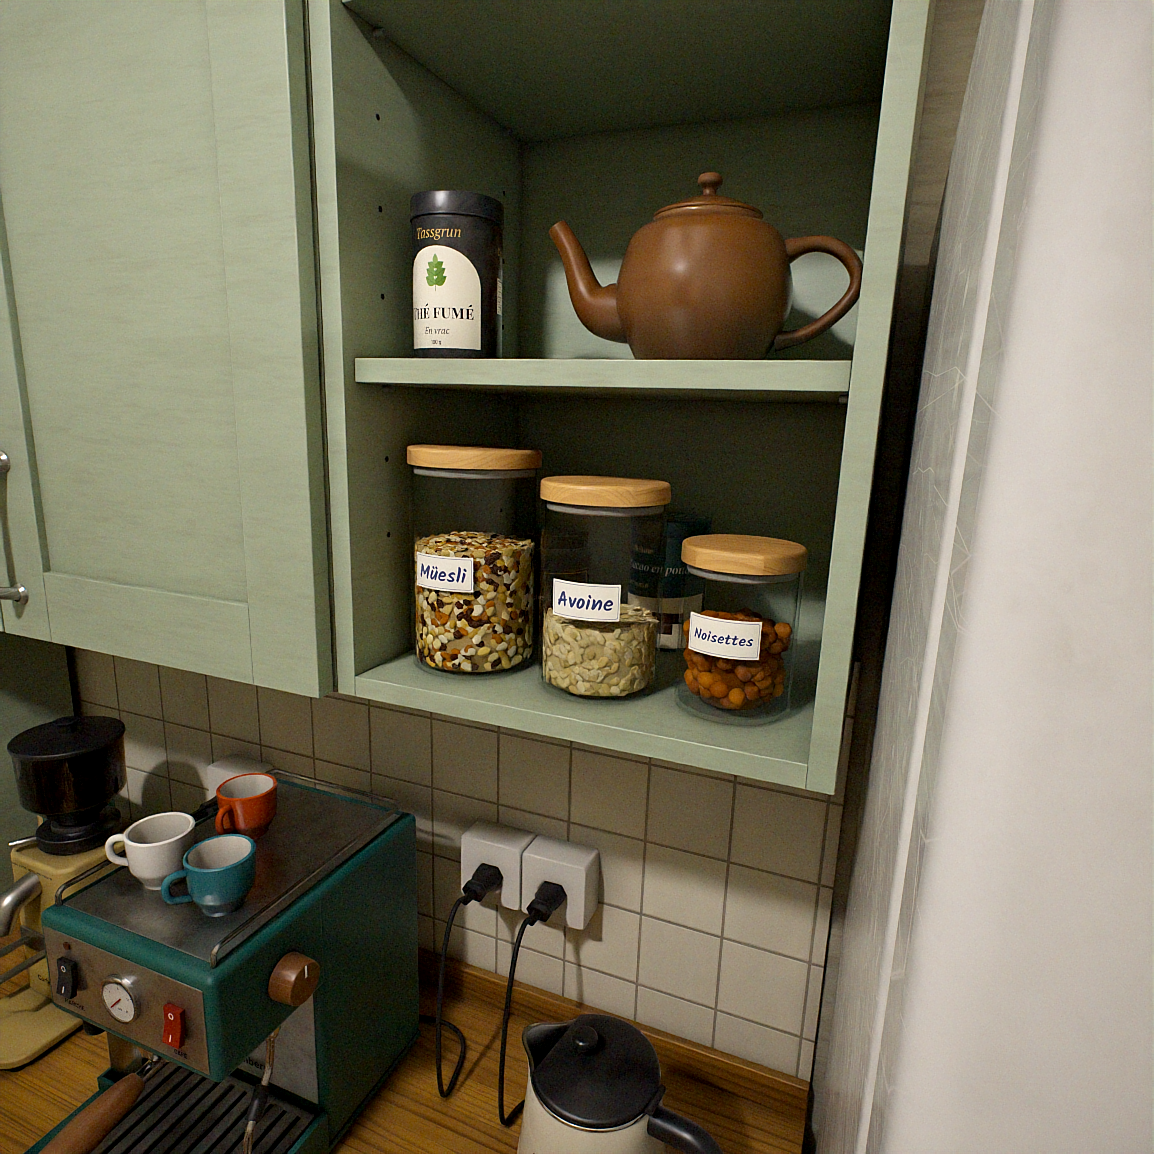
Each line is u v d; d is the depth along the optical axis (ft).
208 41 1.754
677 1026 3.028
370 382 1.863
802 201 2.239
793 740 1.705
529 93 2.134
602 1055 2.232
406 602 2.201
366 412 1.936
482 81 2.068
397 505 2.106
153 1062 2.311
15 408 2.225
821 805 2.620
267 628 2.012
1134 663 0.324
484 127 2.299
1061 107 0.311
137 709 3.925
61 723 3.083
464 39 1.839
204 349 1.940
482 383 1.744
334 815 2.865
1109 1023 0.357
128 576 2.220
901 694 0.816
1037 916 0.360
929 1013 0.402
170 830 2.511
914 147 1.550
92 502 2.216
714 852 2.813
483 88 2.112
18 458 2.264
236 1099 2.739
